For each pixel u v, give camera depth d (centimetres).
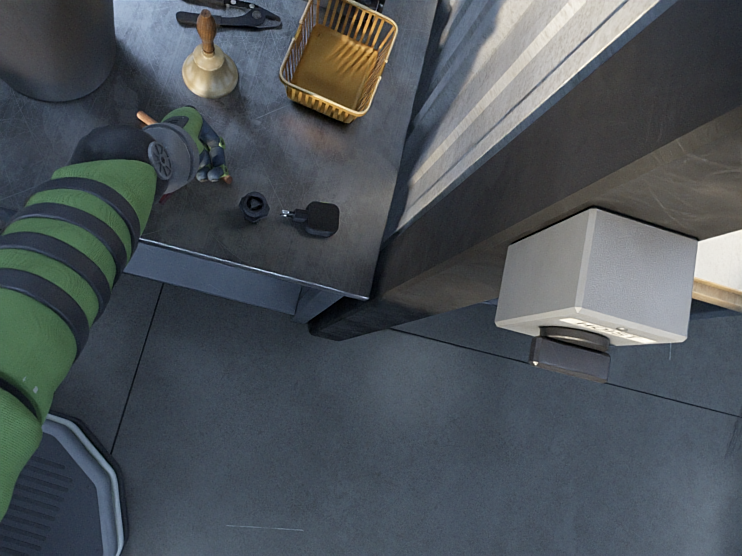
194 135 60.3
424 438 179.6
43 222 37.3
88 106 83.8
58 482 131.9
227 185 86.8
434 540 175.6
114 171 43.6
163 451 161.9
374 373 178.9
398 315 98.5
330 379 175.5
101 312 38.5
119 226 41.4
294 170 89.5
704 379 206.1
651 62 31.7
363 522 171.6
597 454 192.2
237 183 87.2
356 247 90.0
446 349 185.5
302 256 87.8
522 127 52.8
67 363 34.1
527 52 56.4
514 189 46.2
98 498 133.3
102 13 70.3
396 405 179.0
